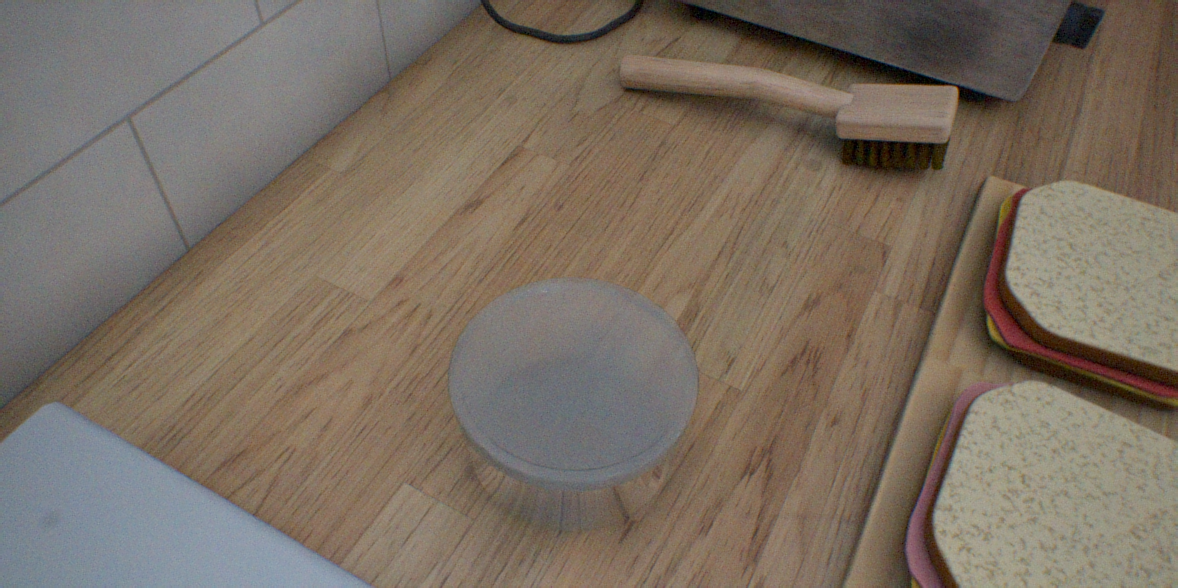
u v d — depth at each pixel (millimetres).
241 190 541
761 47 682
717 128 613
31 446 343
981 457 387
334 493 419
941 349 468
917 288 518
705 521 415
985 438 394
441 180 569
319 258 520
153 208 484
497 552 402
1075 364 440
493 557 400
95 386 455
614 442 442
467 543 404
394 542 403
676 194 567
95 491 332
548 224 545
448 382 464
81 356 468
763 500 423
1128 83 664
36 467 338
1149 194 580
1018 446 392
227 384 459
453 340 482
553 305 501
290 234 533
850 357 483
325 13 548
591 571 397
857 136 567
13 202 406
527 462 433
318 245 527
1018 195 523
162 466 341
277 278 509
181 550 317
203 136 496
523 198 560
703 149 598
